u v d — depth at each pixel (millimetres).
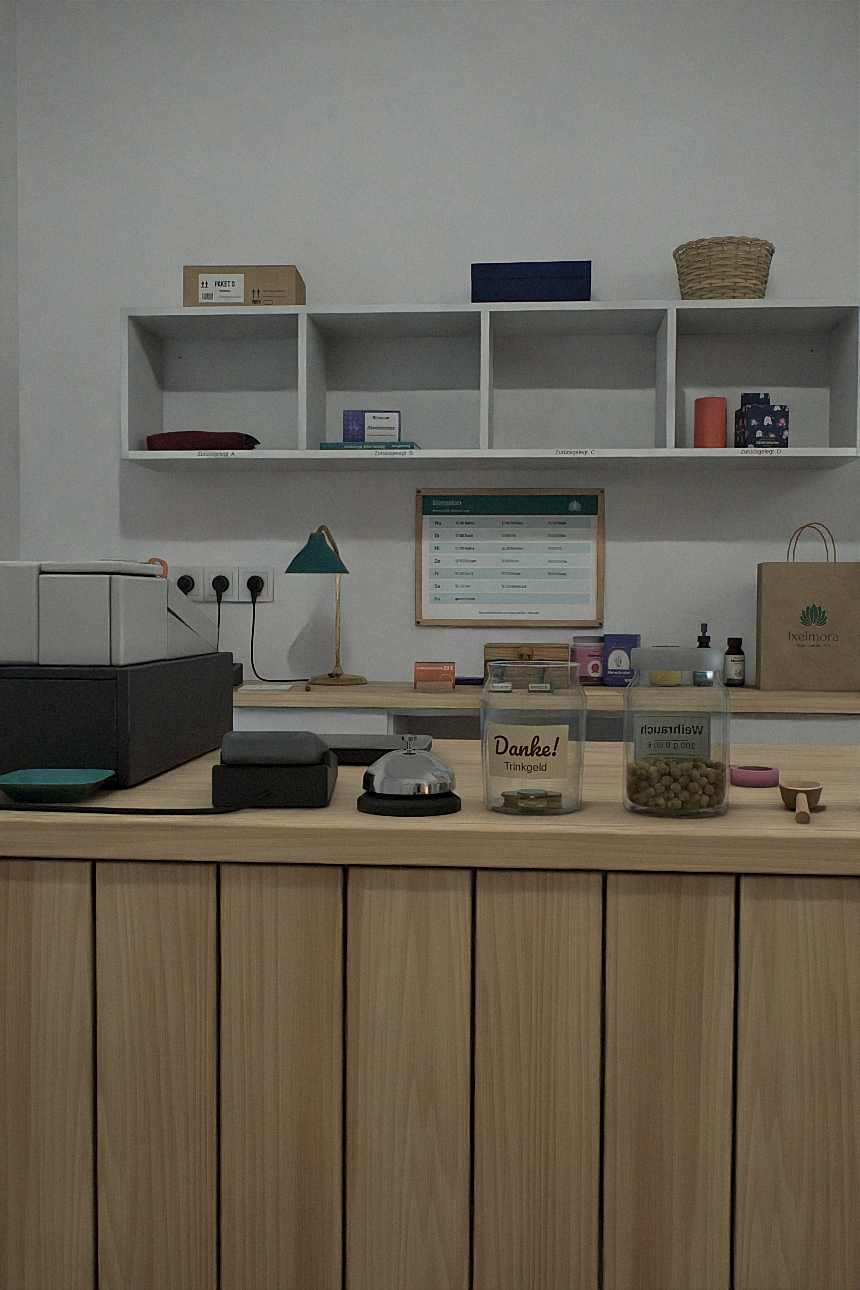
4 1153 1003
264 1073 984
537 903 962
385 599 3066
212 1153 990
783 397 2963
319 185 3041
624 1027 960
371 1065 977
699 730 1071
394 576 3062
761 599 2891
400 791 1009
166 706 1247
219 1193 1001
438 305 2761
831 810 1048
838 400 2867
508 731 1010
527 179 3001
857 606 2785
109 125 3076
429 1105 974
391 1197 979
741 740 2616
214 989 985
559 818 1002
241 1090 986
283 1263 988
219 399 3070
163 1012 988
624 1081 961
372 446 2830
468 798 1102
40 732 1142
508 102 2998
